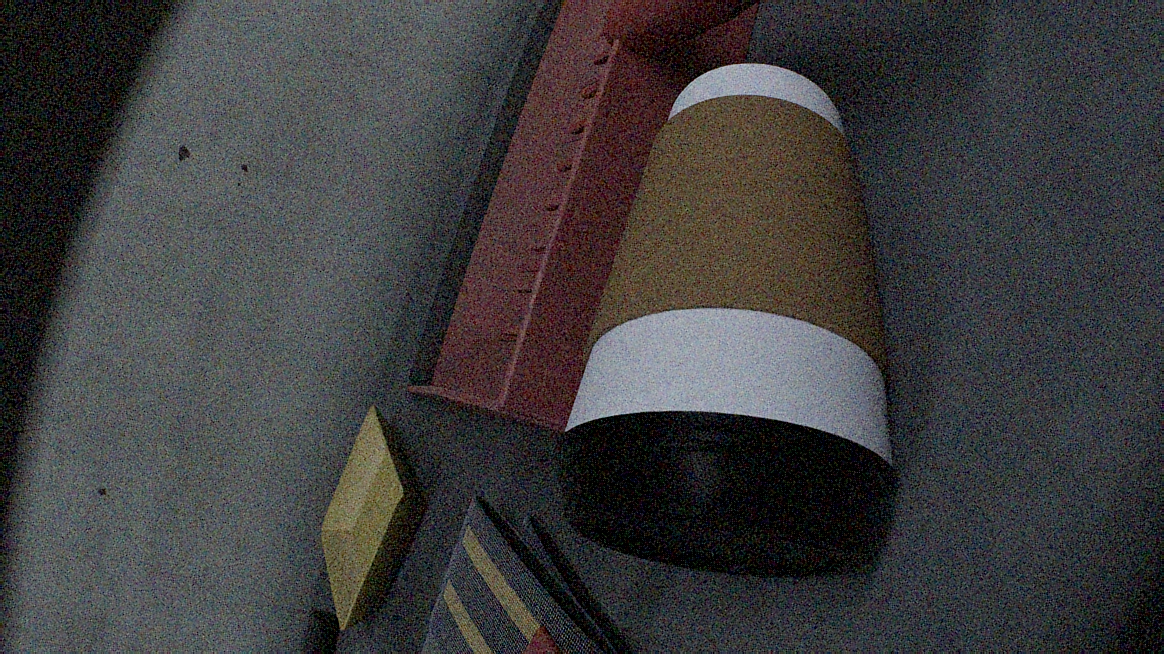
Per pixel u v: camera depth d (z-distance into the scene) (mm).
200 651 407
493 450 298
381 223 446
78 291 352
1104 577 102
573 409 140
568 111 335
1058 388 122
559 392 206
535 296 201
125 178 360
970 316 144
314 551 445
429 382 364
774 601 163
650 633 192
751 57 238
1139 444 104
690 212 140
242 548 420
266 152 403
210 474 406
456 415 338
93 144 345
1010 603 116
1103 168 123
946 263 153
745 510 111
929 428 145
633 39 208
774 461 113
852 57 197
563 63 361
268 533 428
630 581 206
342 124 425
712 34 232
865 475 117
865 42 194
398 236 453
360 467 388
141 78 355
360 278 443
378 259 448
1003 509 124
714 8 179
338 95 421
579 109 326
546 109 358
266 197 407
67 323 350
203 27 369
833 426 116
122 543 377
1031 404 126
